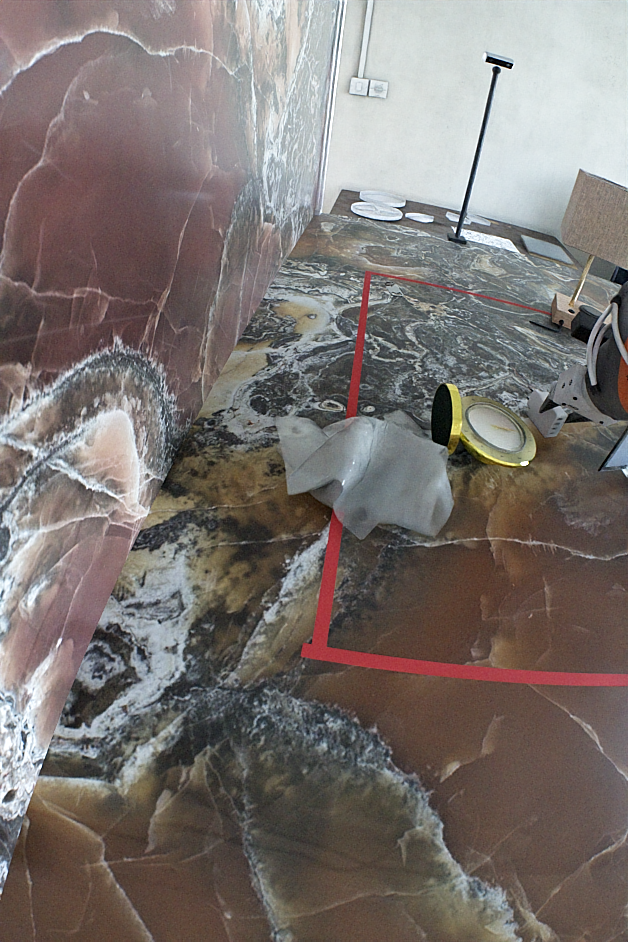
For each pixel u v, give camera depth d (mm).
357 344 812
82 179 253
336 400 693
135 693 373
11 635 272
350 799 327
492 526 550
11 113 168
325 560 497
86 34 189
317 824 310
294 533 518
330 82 1077
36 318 252
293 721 373
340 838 303
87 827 282
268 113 617
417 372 769
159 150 340
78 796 299
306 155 1017
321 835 304
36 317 252
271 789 329
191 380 584
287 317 860
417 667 418
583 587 494
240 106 492
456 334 885
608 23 1232
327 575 484
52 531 317
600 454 672
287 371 733
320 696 392
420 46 1578
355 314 895
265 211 763
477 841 300
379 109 1848
